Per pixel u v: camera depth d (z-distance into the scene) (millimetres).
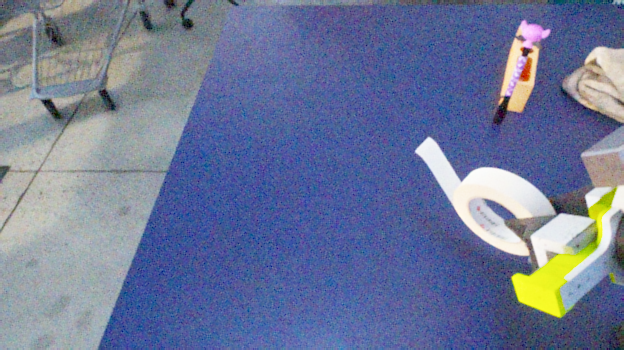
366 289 499
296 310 486
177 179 626
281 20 918
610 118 676
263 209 583
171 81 2127
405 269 515
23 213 1607
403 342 457
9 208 1626
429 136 665
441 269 513
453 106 710
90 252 1482
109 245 1498
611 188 336
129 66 2229
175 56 2275
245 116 713
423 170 619
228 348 460
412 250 532
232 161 645
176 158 654
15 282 1415
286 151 655
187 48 2322
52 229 1553
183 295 503
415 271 512
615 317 466
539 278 284
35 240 1524
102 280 1408
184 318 485
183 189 612
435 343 455
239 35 884
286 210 580
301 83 768
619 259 290
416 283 502
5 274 1437
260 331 471
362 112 709
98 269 1436
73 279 1414
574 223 311
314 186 607
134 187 1673
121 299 503
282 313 484
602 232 292
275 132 684
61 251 1489
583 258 287
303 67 800
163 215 583
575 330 458
